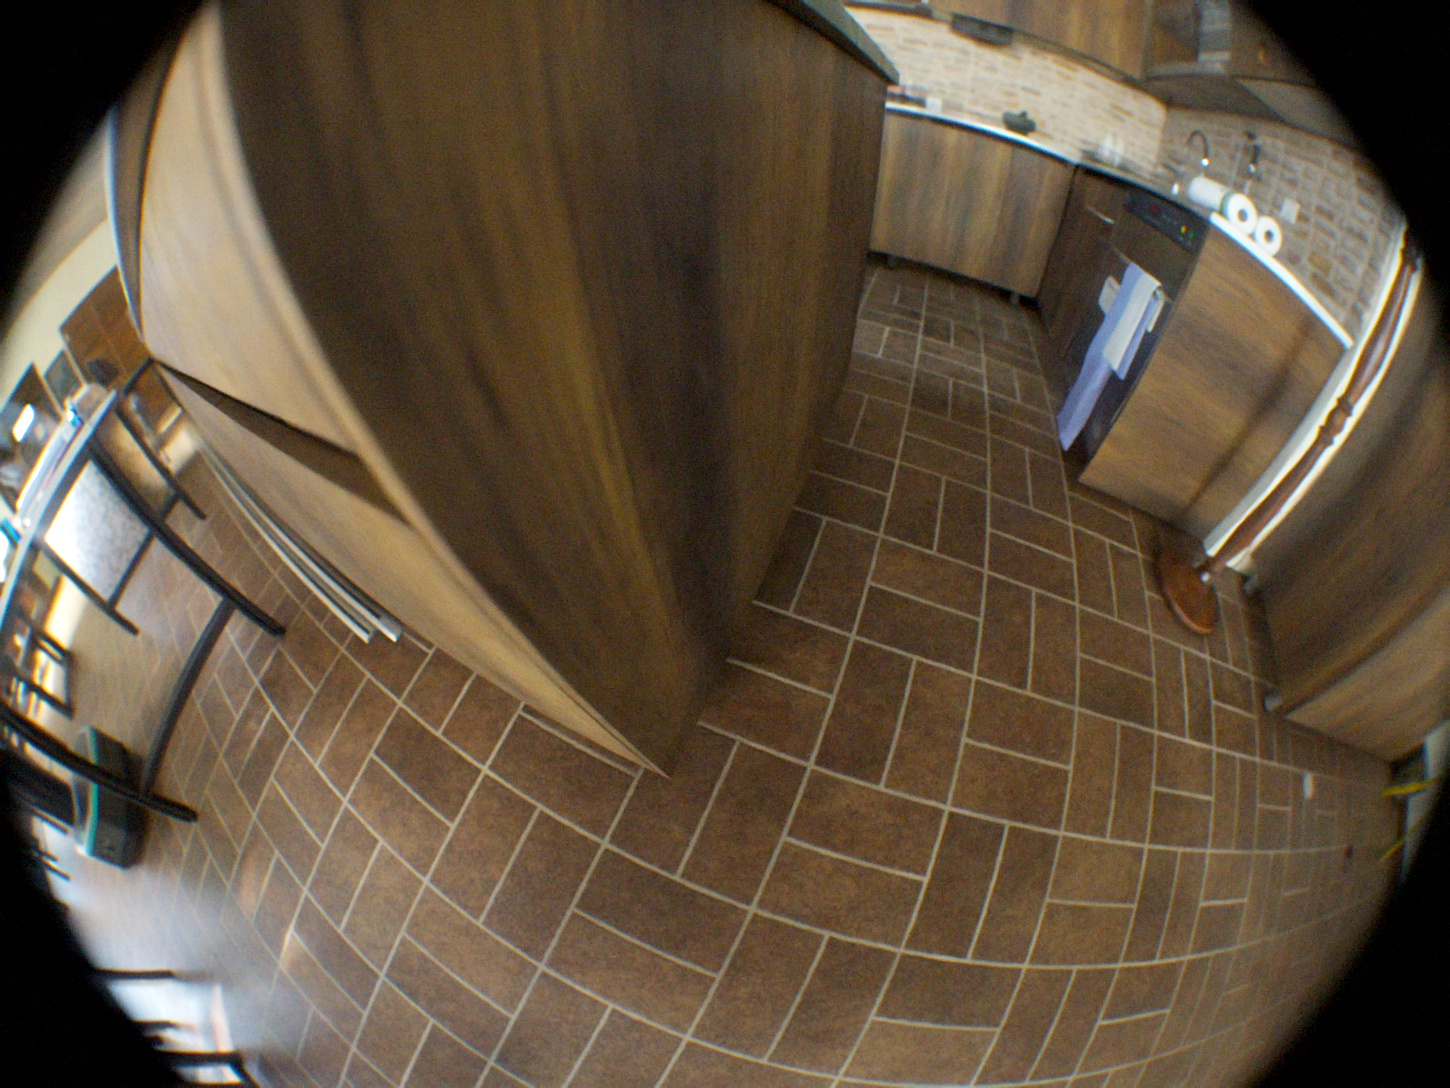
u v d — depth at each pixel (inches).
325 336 2.73
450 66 2.16
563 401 6.52
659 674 15.88
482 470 5.40
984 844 23.77
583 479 7.79
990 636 33.05
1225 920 12.88
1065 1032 12.95
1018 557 37.46
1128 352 31.85
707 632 21.06
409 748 28.07
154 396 82.13
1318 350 13.27
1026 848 23.04
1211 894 15.40
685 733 23.95
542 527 7.09
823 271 20.31
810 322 21.10
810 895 23.04
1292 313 13.93
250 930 14.48
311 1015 11.62
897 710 30.11
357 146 1.98
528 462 6.25
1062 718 28.38
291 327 2.55
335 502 7.20
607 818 26.19
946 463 44.62
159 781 19.32
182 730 24.31
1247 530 24.22
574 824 25.84
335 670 31.42
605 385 7.42
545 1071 14.45
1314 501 20.04
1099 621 33.01
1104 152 42.22
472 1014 16.47
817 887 23.33
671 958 20.67
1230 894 14.32
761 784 27.56
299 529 25.61
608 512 9.03
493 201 3.74
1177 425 31.06
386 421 3.76
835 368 35.42
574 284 5.67
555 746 29.01
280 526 42.09
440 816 25.28
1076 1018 13.46
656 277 7.53
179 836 16.70
